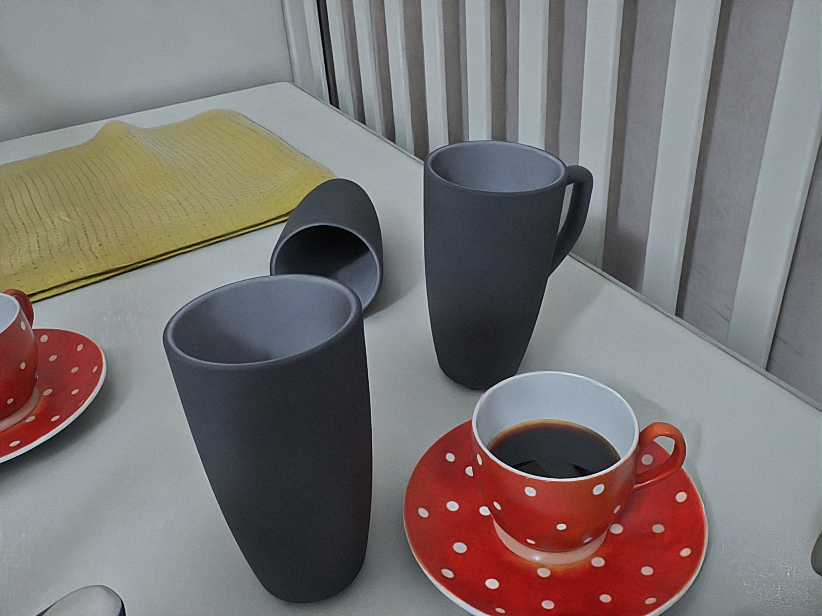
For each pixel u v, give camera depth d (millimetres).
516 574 373
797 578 371
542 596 359
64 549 419
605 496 340
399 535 410
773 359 611
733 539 393
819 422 460
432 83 863
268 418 299
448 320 471
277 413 298
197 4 1107
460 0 846
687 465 438
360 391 326
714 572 377
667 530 384
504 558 382
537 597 359
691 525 379
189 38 1123
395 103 964
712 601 363
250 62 1183
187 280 664
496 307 453
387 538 409
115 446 487
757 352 559
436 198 431
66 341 563
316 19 1121
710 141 597
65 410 502
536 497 338
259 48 1180
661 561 369
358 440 333
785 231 504
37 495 455
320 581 358
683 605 363
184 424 501
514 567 377
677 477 405
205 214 743
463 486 422
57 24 1033
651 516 395
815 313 562
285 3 1155
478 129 806
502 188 492
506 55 802
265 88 1145
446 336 482
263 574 359
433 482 420
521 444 397
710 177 609
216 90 1177
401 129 973
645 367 517
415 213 745
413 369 533
